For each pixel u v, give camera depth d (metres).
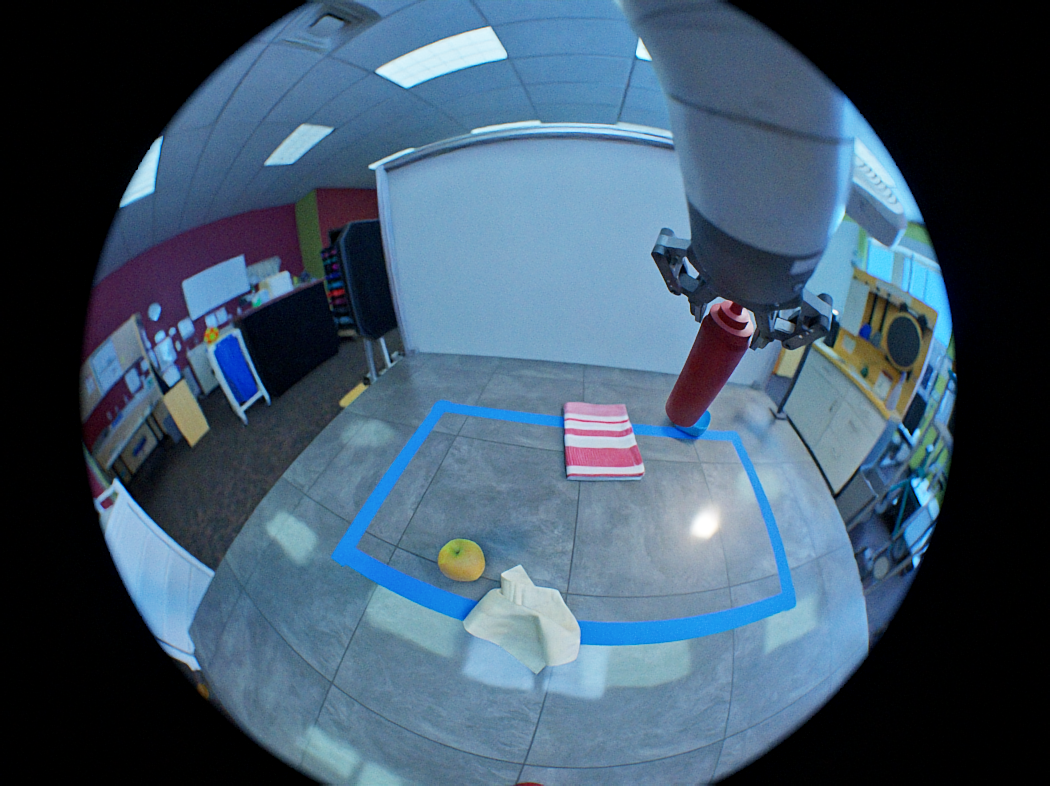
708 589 0.236
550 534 0.373
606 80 1.135
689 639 0.178
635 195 0.510
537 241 0.660
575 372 0.807
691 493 0.401
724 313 0.161
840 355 0.840
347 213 4.236
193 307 1.565
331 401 1.923
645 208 0.523
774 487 0.351
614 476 0.449
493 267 0.735
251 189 1.544
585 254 0.650
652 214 0.527
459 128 2.475
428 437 0.576
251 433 1.492
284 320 1.941
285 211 3.106
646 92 1.167
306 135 1.272
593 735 0.083
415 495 0.439
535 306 0.781
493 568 0.325
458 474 0.486
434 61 0.845
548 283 0.728
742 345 0.162
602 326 0.764
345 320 3.100
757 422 0.539
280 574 0.236
